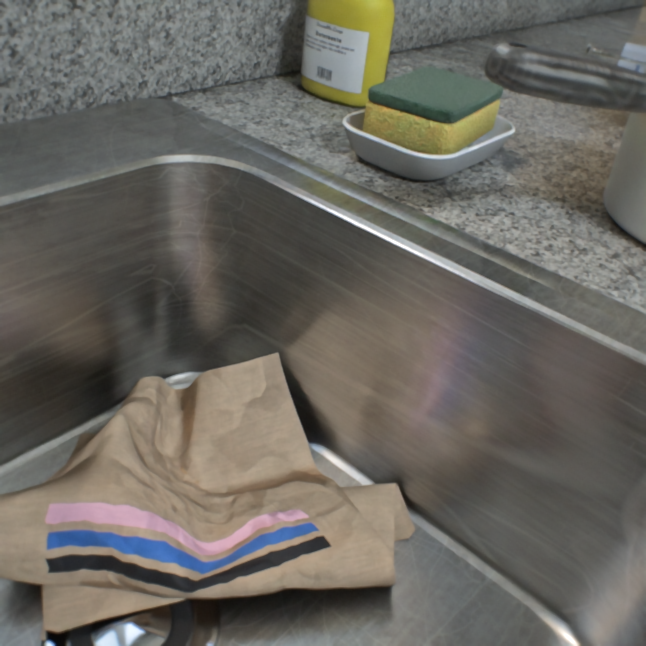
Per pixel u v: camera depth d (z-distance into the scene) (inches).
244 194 16.85
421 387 15.13
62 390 16.85
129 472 13.88
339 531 14.53
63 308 15.89
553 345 12.63
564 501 13.61
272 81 23.03
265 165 16.65
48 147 16.06
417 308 14.47
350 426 17.14
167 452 16.68
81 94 18.15
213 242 17.84
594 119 23.64
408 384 15.36
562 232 15.60
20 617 13.36
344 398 16.94
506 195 17.05
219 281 18.37
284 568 13.48
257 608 14.09
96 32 17.67
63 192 14.68
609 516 13.04
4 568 12.89
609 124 23.34
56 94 17.60
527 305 12.75
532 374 13.13
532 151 20.07
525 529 14.51
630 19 43.84
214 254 18.01
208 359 19.73
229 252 17.87
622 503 12.76
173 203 17.06
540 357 12.89
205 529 14.81
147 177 16.27
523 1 35.24
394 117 16.77
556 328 12.47
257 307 18.03
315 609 14.22
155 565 12.97
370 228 14.66
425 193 16.57
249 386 16.83
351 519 15.03
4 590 13.79
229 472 16.62
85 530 13.04
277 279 17.14
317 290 16.31
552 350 12.68
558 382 12.81
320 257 15.88
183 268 18.09
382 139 17.24
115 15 17.86
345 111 21.21
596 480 12.97
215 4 20.19
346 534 14.44
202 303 18.76
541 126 22.25
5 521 12.64
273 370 17.57
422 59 28.15
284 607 14.17
